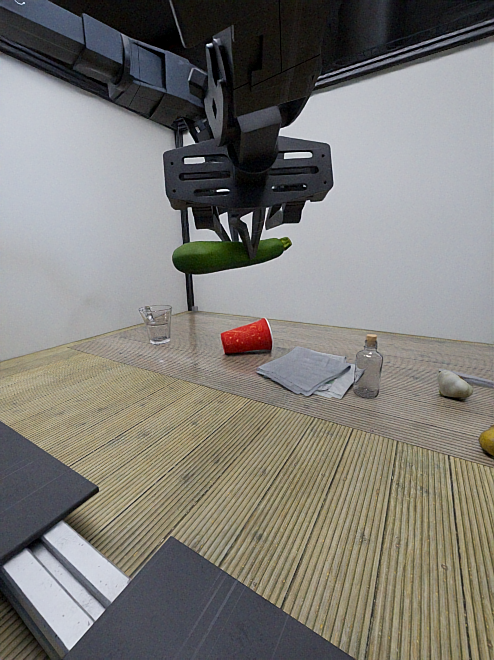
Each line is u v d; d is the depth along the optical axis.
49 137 0.683
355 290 0.834
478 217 0.655
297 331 0.841
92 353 0.695
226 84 0.145
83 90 0.733
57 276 0.737
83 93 0.734
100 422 0.413
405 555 0.226
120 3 1.573
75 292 0.781
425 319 0.760
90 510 0.272
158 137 0.945
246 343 0.646
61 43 0.264
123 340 0.793
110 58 0.279
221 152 0.254
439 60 0.625
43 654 0.175
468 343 0.708
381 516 0.259
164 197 0.998
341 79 0.714
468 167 0.643
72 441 0.372
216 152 0.254
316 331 0.836
